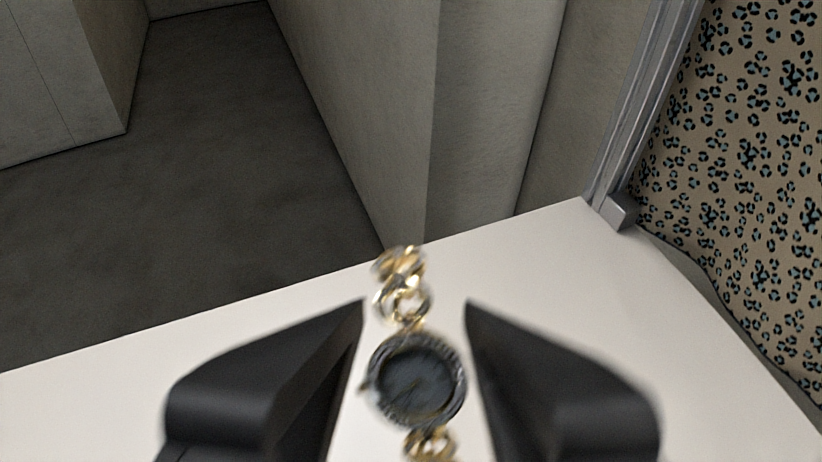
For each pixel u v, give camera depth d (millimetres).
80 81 1934
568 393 73
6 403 367
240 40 3119
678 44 424
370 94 1330
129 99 2432
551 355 91
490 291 502
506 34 848
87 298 1502
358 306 133
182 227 1776
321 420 106
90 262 1621
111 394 390
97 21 2008
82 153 2123
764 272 429
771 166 407
